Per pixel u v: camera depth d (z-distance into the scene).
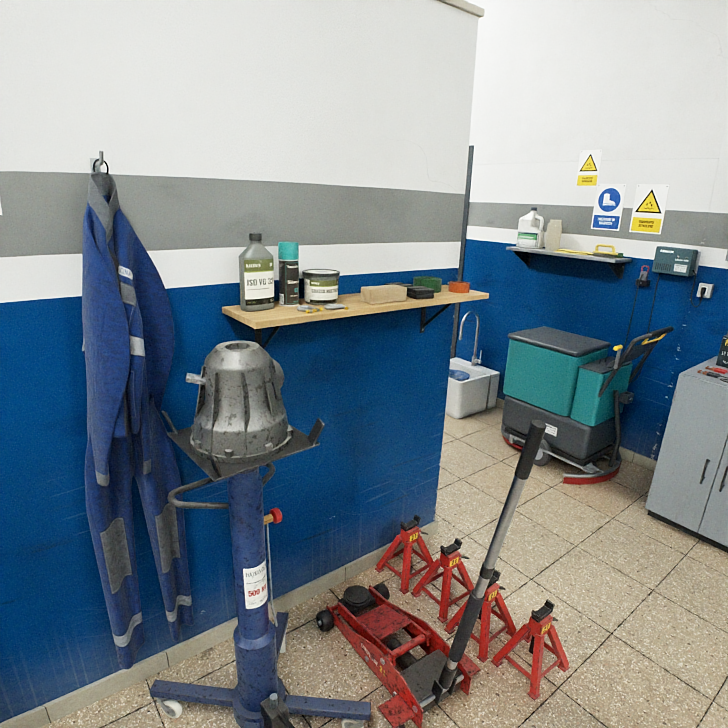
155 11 1.173
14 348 1.188
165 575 1.505
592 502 2.840
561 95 3.287
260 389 1.113
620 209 3.109
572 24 3.129
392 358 2.011
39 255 1.170
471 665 1.687
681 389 2.433
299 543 1.971
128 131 1.215
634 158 2.983
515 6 3.430
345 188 1.657
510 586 2.180
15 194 1.105
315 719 1.564
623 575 2.252
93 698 1.561
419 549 2.411
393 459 2.185
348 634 1.825
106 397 1.217
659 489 2.599
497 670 1.761
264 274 1.432
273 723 1.375
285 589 1.993
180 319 1.433
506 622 1.899
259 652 1.360
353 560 2.206
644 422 3.211
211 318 1.491
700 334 2.851
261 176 1.466
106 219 1.138
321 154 1.567
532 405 3.243
